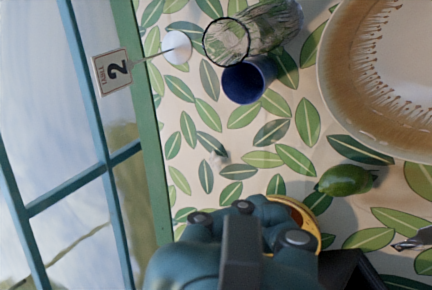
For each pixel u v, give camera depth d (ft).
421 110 1.264
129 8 3.385
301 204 1.771
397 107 1.299
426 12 1.197
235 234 0.396
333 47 1.301
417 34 1.232
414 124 1.262
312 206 1.844
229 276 0.368
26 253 3.951
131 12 3.390
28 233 3.808
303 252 0.556
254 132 1.980
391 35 1.264
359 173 1.498
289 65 1.650
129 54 3.671
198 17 1.952
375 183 1.547
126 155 4.561
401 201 1.499
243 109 1.979
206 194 2.492
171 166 2.668
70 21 3.742
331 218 1.779
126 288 5.171
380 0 1.195
